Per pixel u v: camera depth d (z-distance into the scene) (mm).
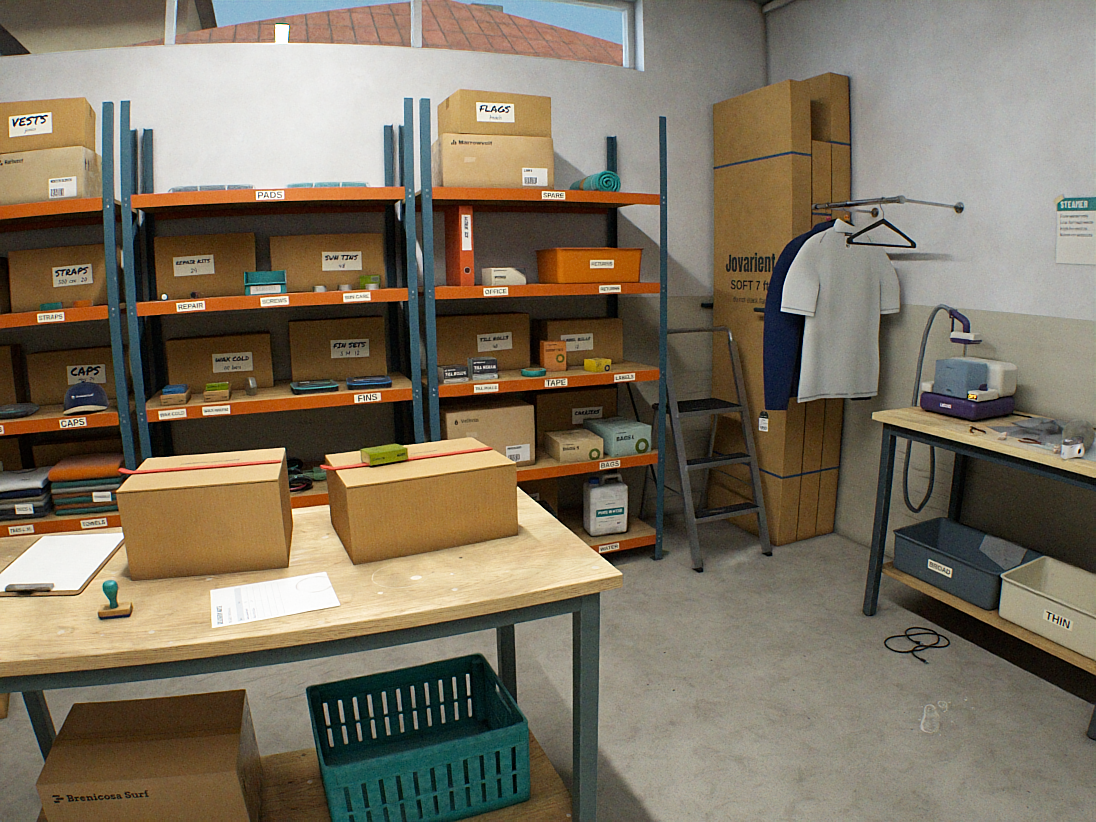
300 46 2693
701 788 1675
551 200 2697
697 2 3332
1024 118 2205
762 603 2705
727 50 3443
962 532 2514
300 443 2990
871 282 2796
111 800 1099
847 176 3082
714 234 3534
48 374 2399
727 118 3317
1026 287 2313
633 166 3357
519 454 2891
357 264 2742
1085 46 1913
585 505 3173
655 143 3380
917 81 2647
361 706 1569
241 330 2817
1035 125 2167
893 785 1602
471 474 1330
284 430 2954
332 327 2794
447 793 1340
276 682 2172
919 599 2635
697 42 3371
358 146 2865
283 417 2944
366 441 3099
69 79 2359
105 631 961
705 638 2456
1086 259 2058
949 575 2249
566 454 2951
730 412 3550
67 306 2334
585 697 1263
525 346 3084
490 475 1348
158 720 1303
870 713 1929
